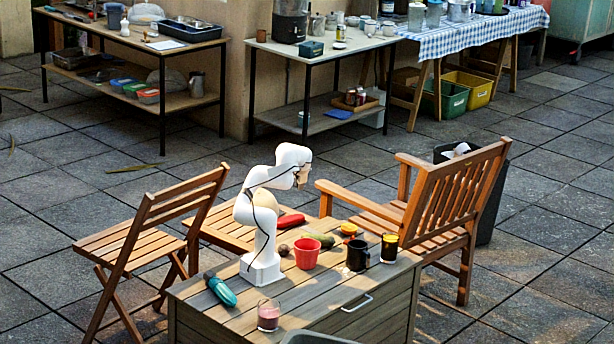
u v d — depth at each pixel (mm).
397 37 6137
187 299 3218
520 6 7174
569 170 6035
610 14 8653
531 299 4418
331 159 5955
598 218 5348
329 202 4015
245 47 5898
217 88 6191
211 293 3266
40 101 6667
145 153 5855
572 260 4828
